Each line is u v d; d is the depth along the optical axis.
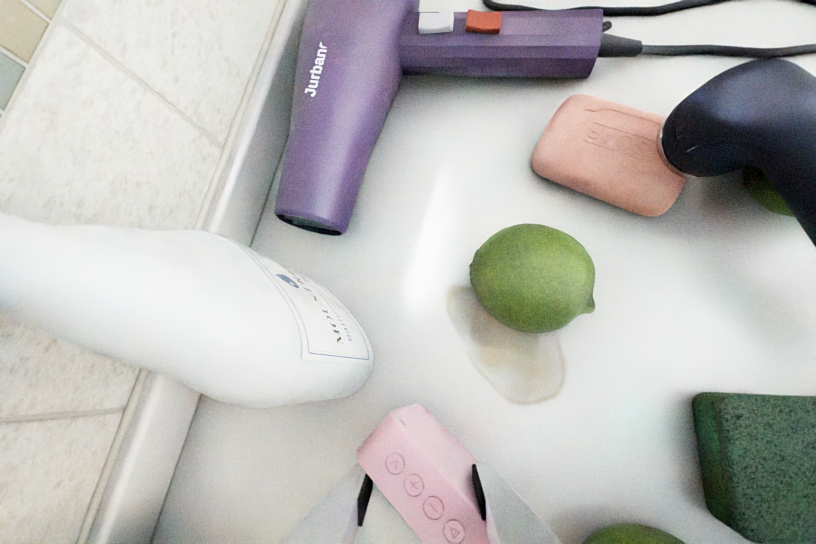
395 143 0.302
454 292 0.257
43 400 0.202
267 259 0.211
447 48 0.260
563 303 0.187
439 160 0.287
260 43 0.302
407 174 0.291
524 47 0.251
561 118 0.242
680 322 0.216
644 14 0.269
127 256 0.118
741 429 0.171
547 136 0.242
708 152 0.182
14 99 0.171
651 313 0.222
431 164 0.288
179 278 0.131
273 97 0.304
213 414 0.283
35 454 0.203
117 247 0.118
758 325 0.206
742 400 0.174
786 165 0.160
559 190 0.256
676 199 0.234
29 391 0.195
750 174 0.203
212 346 0.135
